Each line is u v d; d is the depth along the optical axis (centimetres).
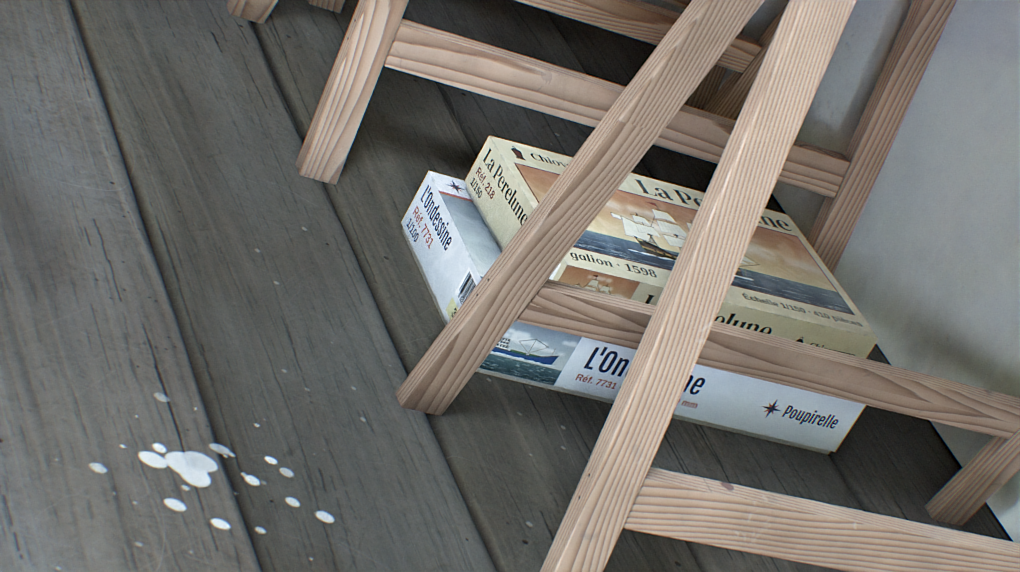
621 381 243.5
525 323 235.2
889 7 301.9
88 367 205.6
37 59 248.2
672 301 190.5
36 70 246.0
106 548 185.8
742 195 188.8
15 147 230.8
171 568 187.6
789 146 188.7
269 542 196.8
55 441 194.2
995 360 271.7
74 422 197.7
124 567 184.9
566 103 264.2
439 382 223.4
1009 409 246.2
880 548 210.3
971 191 281.3
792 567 234.7
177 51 265.7
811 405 253.5
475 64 257.7
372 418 220.9
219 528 195.1
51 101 242.0
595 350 240.0
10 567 178.1
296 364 222.5
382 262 247.1
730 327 228.8
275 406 214.7
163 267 226.2
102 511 189.5
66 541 184.1
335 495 207.3
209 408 210.1
